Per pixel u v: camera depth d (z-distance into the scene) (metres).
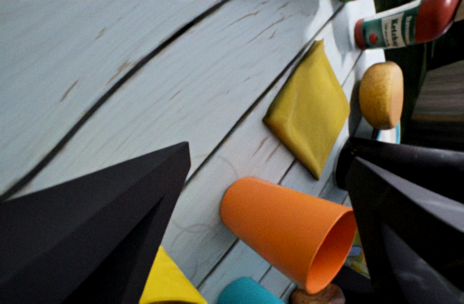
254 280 0.264
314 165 0.285
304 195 0.175
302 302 0.318
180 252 0.201
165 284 0.075
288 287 0.349
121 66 0.144
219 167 0.212
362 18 0.321
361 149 0.316
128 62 0.146
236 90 0.207
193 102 0.184
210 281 0.232
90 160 0.142
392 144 0.293
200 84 0.185
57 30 0.115
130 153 0.160
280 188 0.193
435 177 0.223
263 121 0.233
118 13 0.134
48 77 0.117
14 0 0.105
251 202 0.188
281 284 0.329
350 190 0.064
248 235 0.180
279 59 0.234
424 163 0.238
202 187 0.204
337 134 0.325
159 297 0.065
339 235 0.180
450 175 0.214
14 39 0.106
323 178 0.334
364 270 0.308
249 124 0.224
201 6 0.170
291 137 0.252
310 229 0.138
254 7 0.202
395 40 0.286
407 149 0.268
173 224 0.192
